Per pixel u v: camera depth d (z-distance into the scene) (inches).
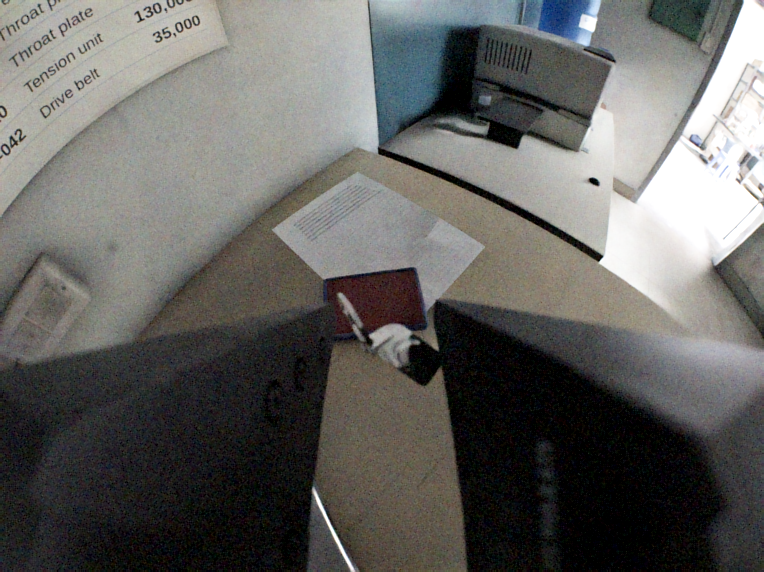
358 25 11.87
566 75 15.50
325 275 12.53
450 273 12.24
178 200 10.30
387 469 8.06
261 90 10.55
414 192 15.45
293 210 15.22
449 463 8.03
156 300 11.56
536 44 15.04
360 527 6.90
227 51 7.89
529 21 29.44
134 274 9.81
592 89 14.82
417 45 16.52
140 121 6.80
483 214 14.27
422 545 6.43
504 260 12.52
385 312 10.80
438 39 17.73
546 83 17.27
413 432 8.74
